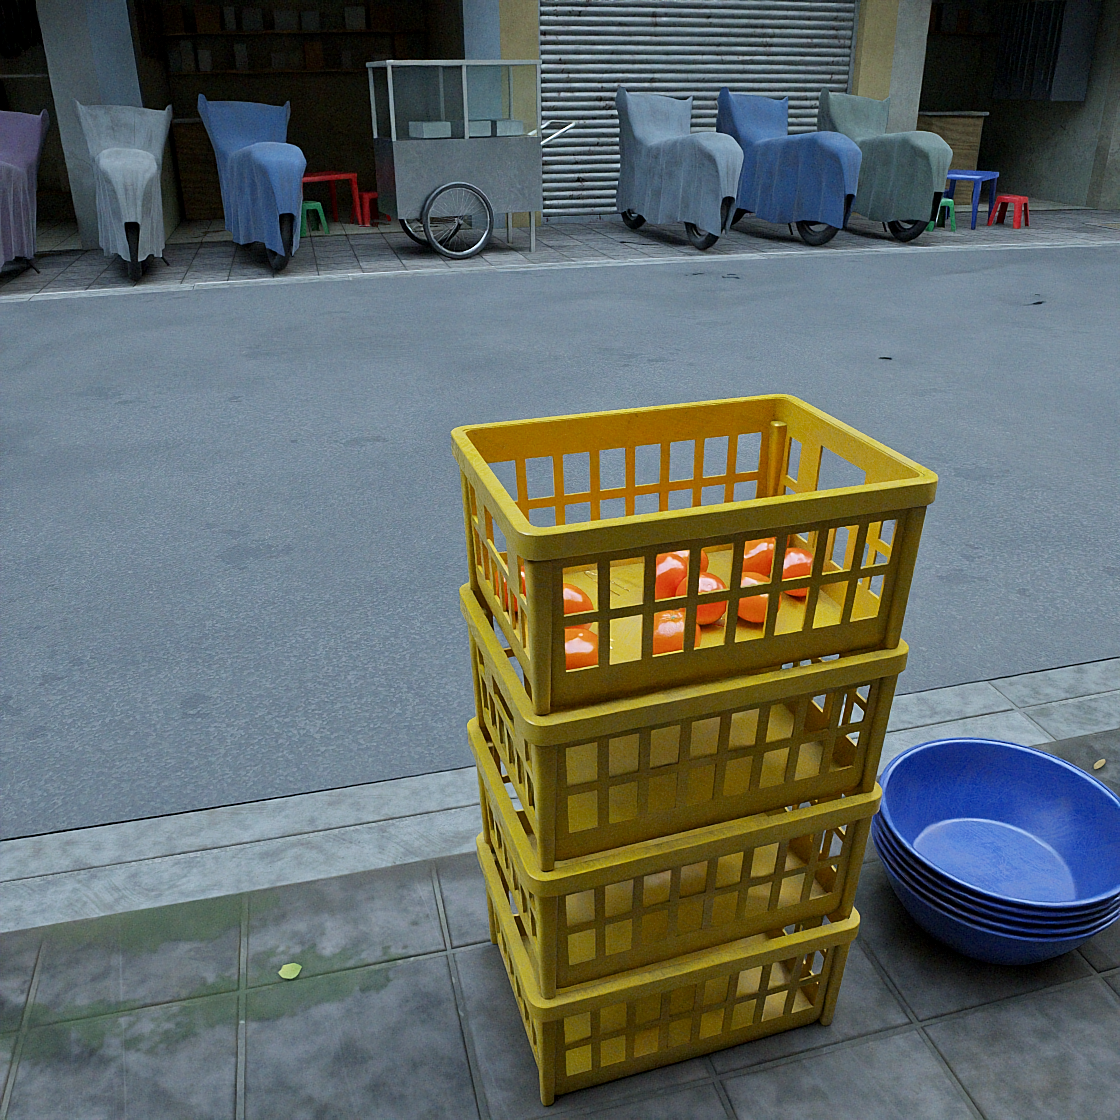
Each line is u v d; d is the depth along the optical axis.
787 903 1.265
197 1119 1.212
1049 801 1.565
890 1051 1.294
